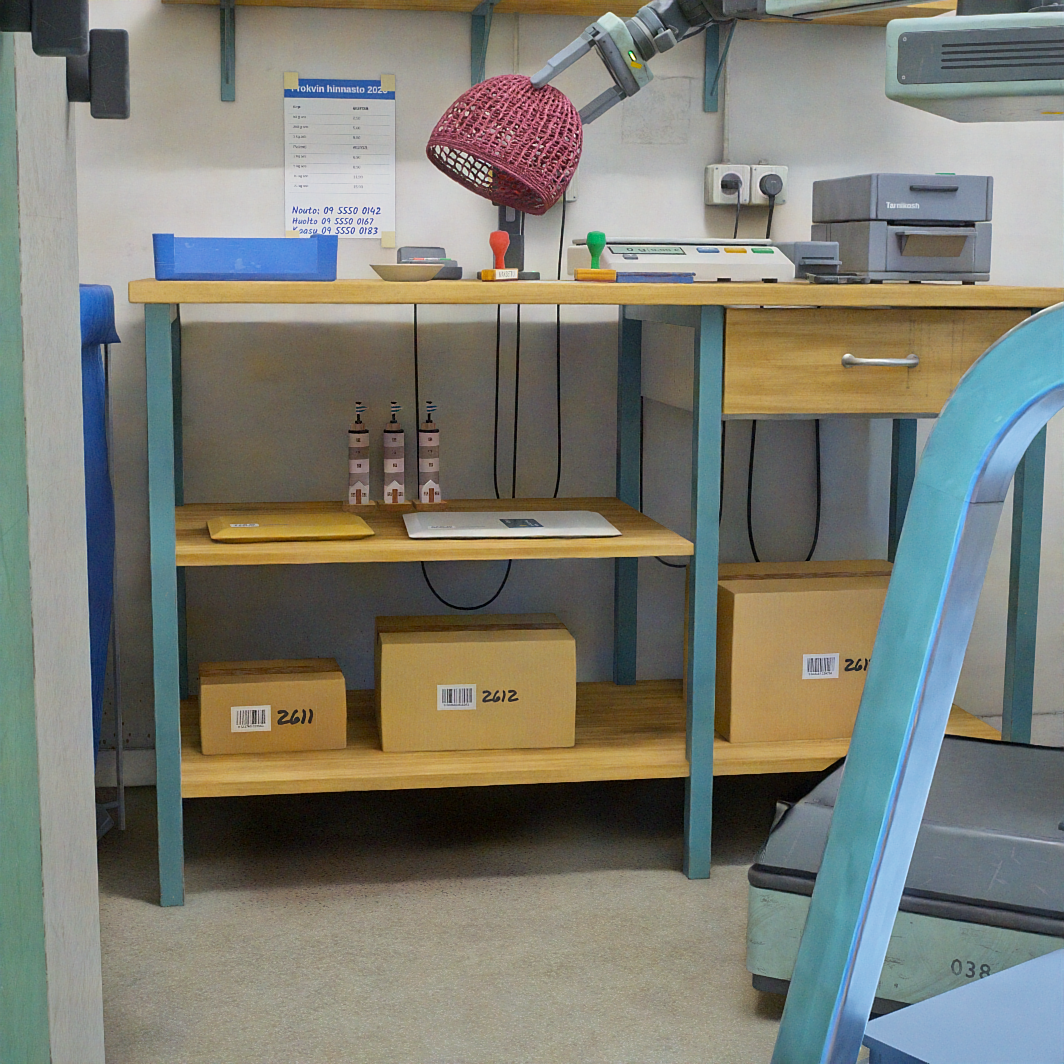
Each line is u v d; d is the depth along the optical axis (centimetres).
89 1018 101.4
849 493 329.0
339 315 307.9
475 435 315.2
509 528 265.4
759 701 277.1
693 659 263.0
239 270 276.0
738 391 257.5
